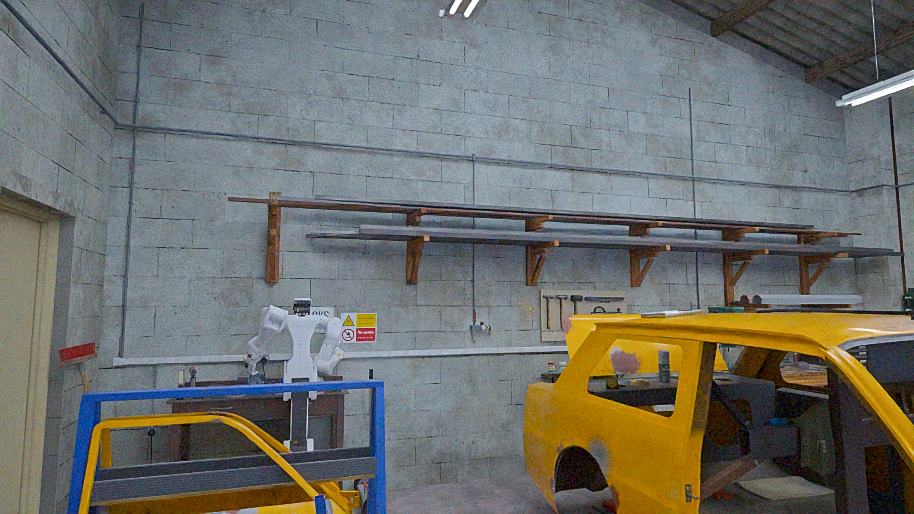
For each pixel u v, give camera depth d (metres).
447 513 3.929
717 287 5.690
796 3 5.459
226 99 4.302
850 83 6.483
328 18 4.623
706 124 5.845
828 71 6.104
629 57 5.596
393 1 4.825
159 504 2.229
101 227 3.840
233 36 4.363
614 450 2.586
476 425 4.712
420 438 4.547
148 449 3.913
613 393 2.997
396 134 4.723
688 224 5.274
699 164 5.764
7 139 2.520
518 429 4.832
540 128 5.186
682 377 2.282
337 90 4.592
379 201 4.310
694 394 2.212
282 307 4.293
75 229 3.369
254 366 3.572
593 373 3.333
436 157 4.825
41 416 3.191
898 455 2.692
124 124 4.000
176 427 3.524
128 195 4.020
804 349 1.800
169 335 4.021
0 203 2.737
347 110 4.605
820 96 6.437
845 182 6.443
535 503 4.126
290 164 4.413
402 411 4.519
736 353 5.690
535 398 3.523
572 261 5.165
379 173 4.642
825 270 6.206
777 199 6.072
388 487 4.429
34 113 2.780
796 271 6.064
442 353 4.643
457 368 4.706
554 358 5.011
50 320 3.248
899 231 6.100
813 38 5.902
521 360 4.904
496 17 5.142
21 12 2.614
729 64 6.025
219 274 4.169
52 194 3.011
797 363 5.404
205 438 4.034
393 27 4.803
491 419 4.760
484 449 4.715
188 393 2.133
